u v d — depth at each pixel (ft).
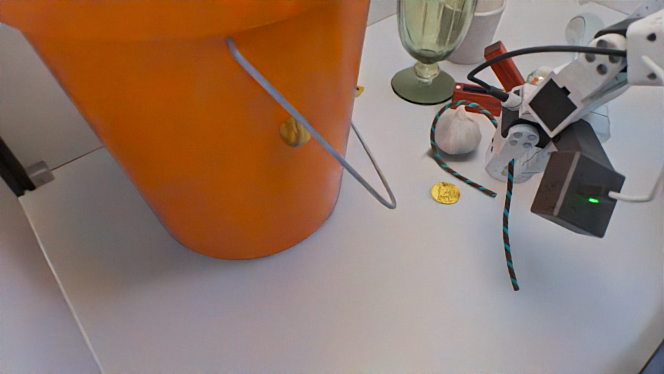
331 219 1.448
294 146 0.948
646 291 1.250
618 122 1.737
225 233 1.200
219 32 0.677
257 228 1.201
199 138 0.894
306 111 0.951
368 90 1.905
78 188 1.562
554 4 2.392
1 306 0.724
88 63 0.763
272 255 1.361
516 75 1.626
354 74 1.058
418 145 1.671
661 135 1.682
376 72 1.993
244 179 1.023
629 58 0.781
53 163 1.616
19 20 0.684
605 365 1.116
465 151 1.583
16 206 1.413
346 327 1.202
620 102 1.820
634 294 1.245
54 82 1.461
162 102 0.813
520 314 1.215
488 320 1.206
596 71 0.848
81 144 1.645
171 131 0.876
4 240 1.005
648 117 1.754
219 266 1.338
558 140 0.960
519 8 2.368
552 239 1.377
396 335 1.184
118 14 0.635
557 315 1.210
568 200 0.861
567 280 1.280
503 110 1.130
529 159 1.240
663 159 1.597
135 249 1.385
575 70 0.875
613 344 1.151
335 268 1.326
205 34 0.674
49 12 0.648
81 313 1.243
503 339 1.169
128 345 1.179
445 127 1.555
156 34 0.661
